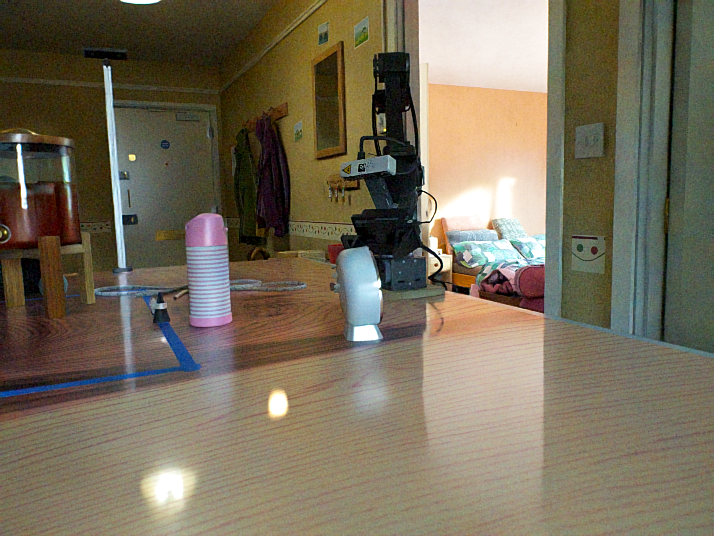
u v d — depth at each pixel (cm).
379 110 135.9
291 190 360.3
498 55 507.5
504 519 34.9
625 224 136.1
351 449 45.4
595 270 146.9
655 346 73.4
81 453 46.0
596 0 140.3
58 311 104.3
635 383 59.3
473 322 90.6
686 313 138.6
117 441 48.2
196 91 510.8
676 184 135.7
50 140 103.4
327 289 129.3
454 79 604.2
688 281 137.8
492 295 447.6
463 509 36.2
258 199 364.7
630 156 133.4
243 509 36.9
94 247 486.6
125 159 491.1
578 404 53.8
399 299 113.0
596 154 142.8
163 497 38.7
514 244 646.4
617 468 41.0
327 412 53.5
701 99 133.4
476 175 661.2
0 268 130.2
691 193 135.1
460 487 38.9
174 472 42.3
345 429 49.4
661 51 130.4
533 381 60.8
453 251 630.1
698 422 48.8
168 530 34.7
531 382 60.5
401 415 52.3
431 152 630.4
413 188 92.5
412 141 235.4
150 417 53.5
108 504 38.0
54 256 103.2
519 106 680.1
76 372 69.0
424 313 98.9
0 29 396.3
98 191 483.8
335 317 97.6
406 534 33.6
